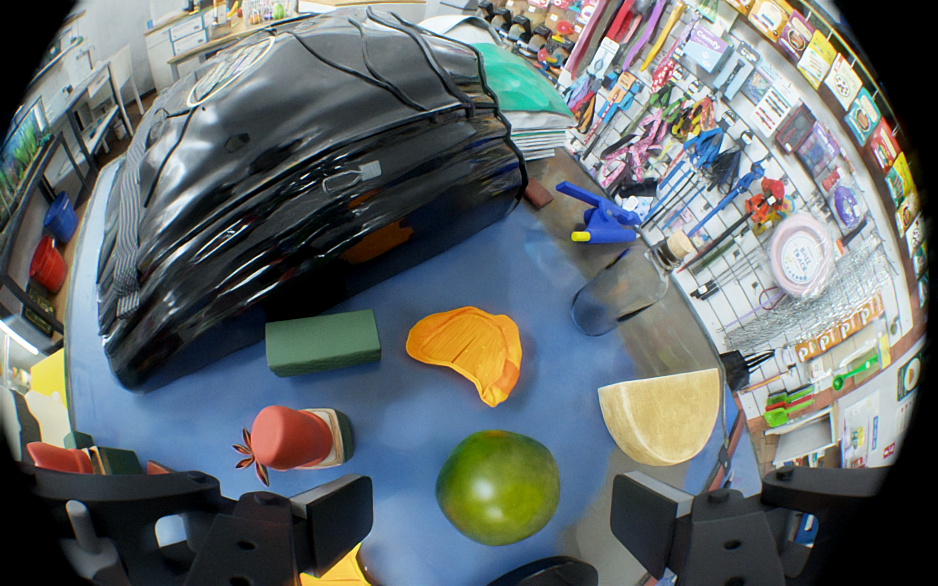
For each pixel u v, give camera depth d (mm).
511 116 217
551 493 84
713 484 165
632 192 1198
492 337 185
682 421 158
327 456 94
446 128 155
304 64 131
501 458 91
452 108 146
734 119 621
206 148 109
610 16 821
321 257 136
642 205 1190
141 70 1180
